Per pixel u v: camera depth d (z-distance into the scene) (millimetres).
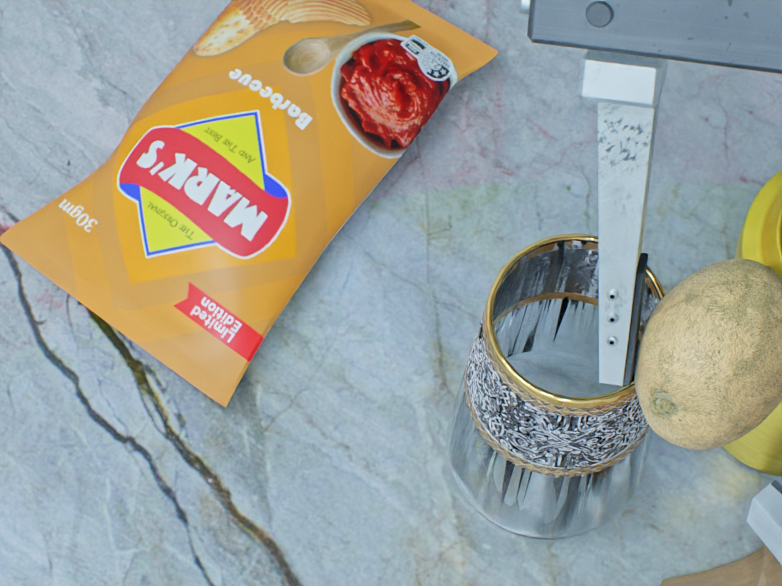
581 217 872
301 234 828
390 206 873
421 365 846
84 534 816
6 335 848
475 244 867
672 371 544
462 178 878
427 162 881
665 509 823
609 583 812
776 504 536
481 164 881
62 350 846
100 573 810
